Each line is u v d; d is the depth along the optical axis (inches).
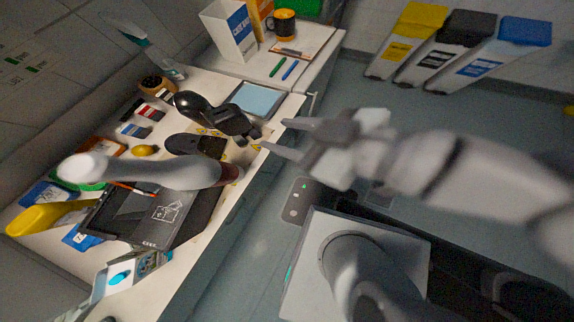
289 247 42.24
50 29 12.27
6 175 13.72
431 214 43.96
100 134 17.25
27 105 13.12
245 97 18.18
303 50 23.47
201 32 22.93
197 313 37.87
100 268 12.62
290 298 11.03
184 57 22.62
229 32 17.94
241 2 17.73
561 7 35.77
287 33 22.61
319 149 5.16
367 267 8.69
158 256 11.60
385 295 5.93
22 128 13.49
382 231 12.34
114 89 17.17
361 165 4.17
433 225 42.95
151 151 15.43
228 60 23.45
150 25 17.45
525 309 7.09
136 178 5.47
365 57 65.06
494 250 40.40
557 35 40.27
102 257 12.90
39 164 15.12
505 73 53.04
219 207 13.98
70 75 14.30
